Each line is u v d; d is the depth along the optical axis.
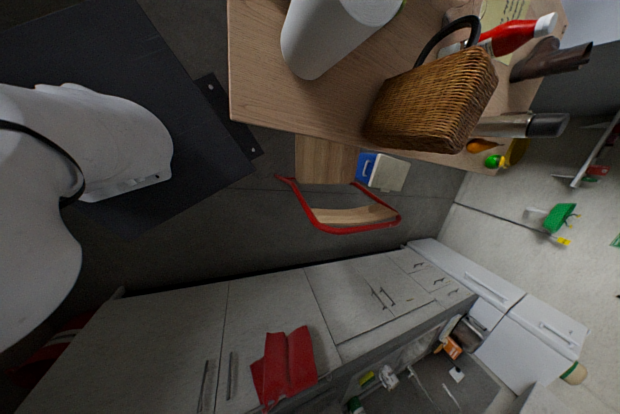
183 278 1.140
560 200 1.507
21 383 0.734
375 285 1.365
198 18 0.722
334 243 1.638
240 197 1.095
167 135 0.322
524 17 0.583
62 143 0.146
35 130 0.128
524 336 1.201
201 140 0.354
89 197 0.308
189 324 0.858
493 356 1.359
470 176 2.153
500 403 1.187
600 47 0.721
